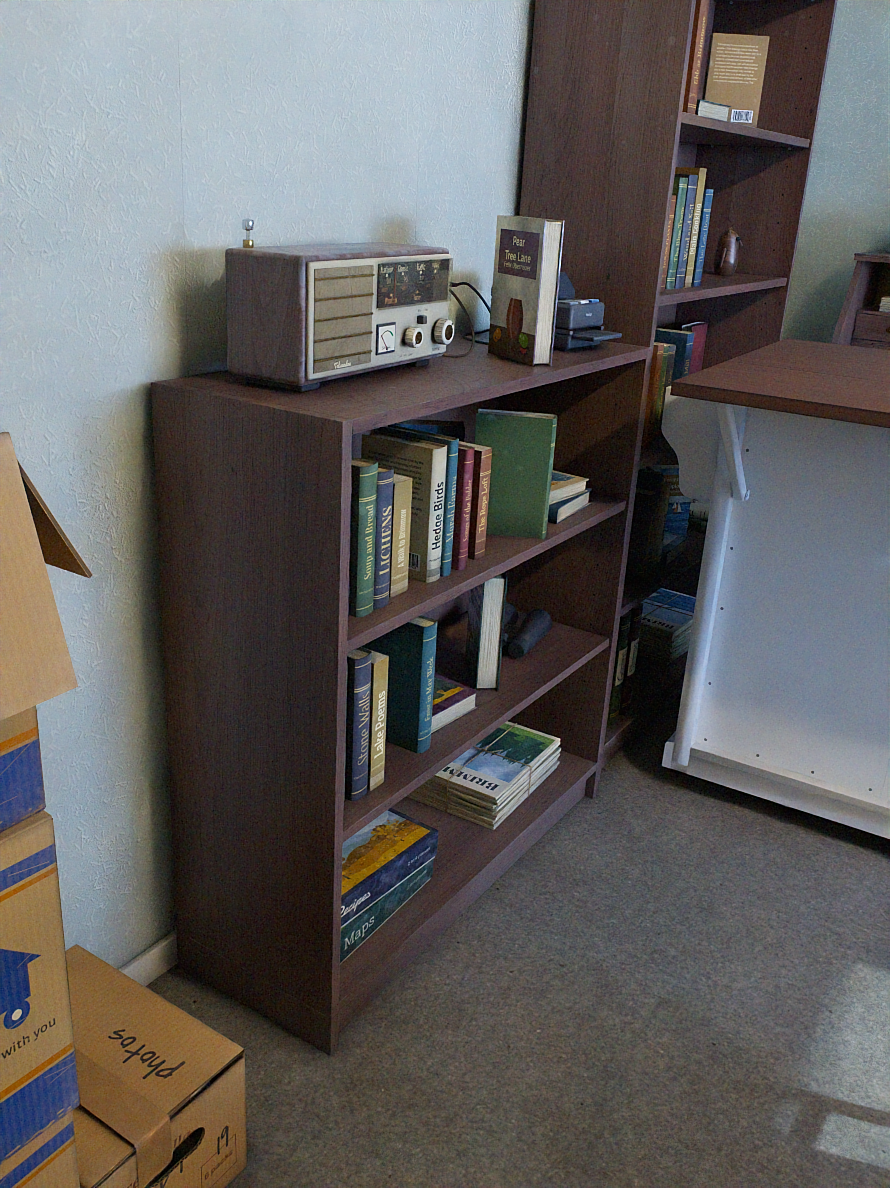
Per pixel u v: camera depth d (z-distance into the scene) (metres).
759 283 2.427
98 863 1.529
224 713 1.476
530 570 2.179
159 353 1.394
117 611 1.442
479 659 1.847
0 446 0.800
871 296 3.243
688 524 2.716
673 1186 1.381
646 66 1.829
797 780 2.139
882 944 1.855
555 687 2.224
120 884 1.578
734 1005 1.697
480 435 1.719
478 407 2.050
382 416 1.276
